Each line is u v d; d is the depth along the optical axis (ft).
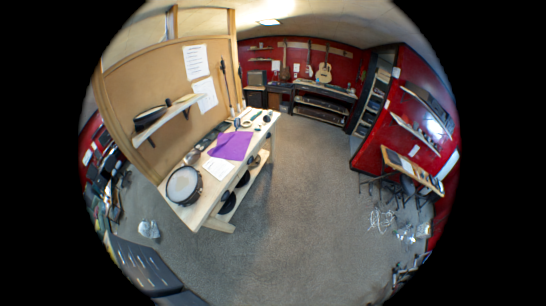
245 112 3.919
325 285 1.615
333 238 3.007
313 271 2.183
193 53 1.699
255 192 4.595
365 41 2.578
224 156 2.568
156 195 3.906
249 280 2.031
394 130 2.768
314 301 1.122
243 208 4.078
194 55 1.756
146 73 0.953
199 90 2.413
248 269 2.363
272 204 4.218
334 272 1.958
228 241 3.086
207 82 2.534
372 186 4.173
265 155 5.210
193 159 2.449
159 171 1.905
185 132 2.464
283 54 7.191
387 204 3.391
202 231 3.214
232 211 3.395
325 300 1.033
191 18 1.335
